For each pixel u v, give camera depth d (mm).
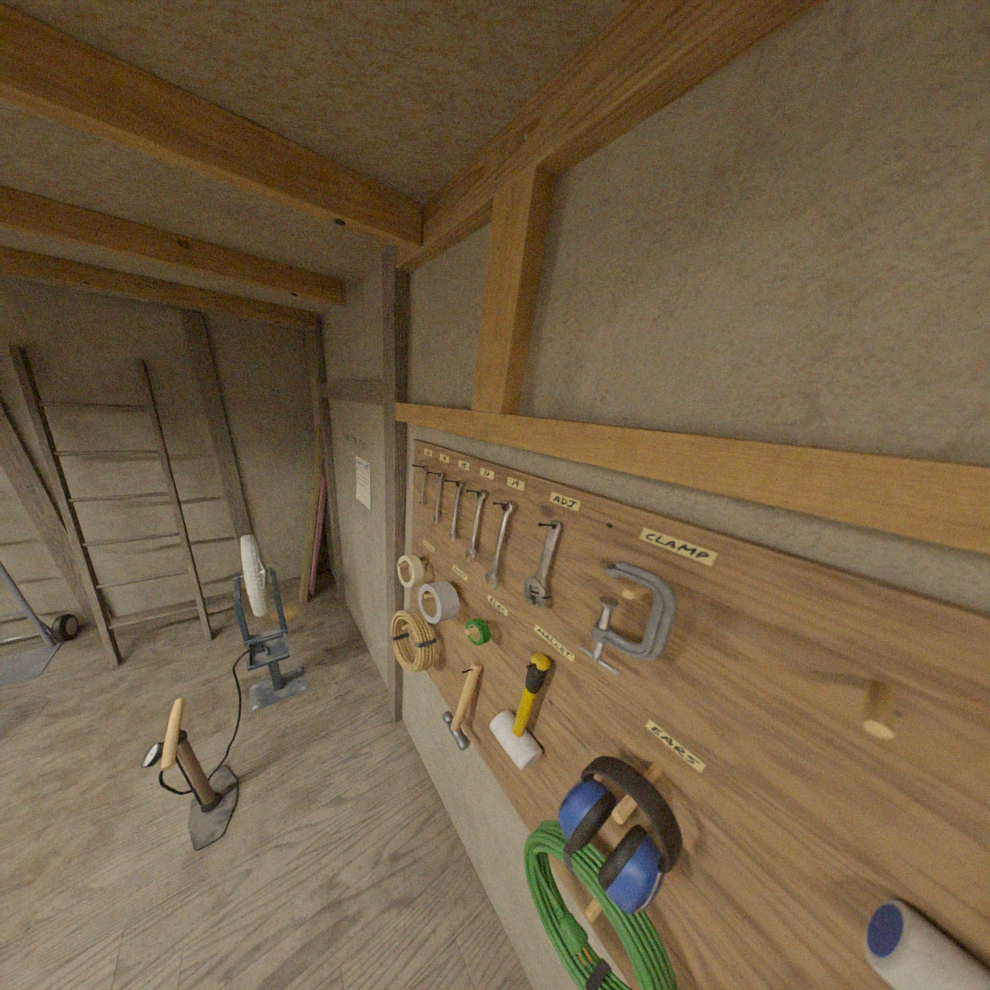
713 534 311
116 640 1839
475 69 350
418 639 863
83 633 1869
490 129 425
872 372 230
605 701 456
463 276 597
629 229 347
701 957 397
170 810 1132
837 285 236
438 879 1021
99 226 735
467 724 863
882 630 232
